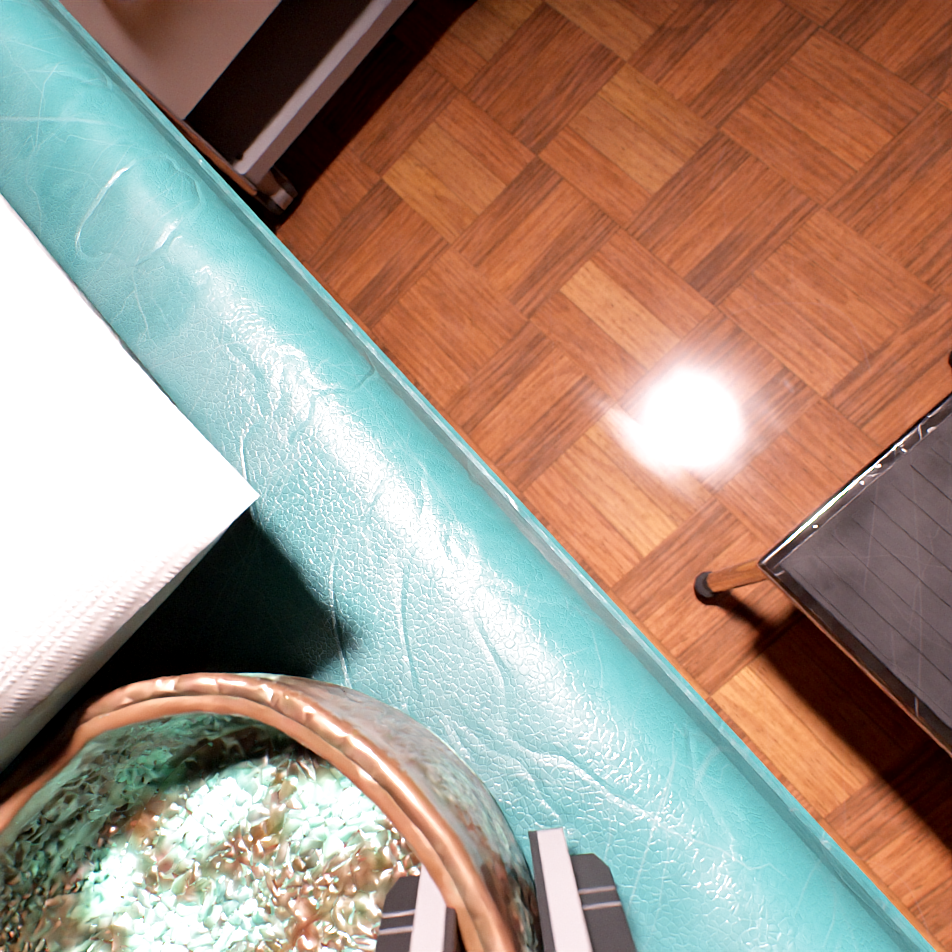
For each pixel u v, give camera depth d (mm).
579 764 147
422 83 907
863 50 740
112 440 114
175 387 192
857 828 655
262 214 962
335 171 933
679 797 143
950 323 683
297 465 177
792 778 677
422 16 919
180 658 180
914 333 691
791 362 724
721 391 742
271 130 830
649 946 138
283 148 846
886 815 649
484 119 872
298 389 181
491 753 153
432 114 896
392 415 183
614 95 821
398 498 169
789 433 716
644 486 755
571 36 848
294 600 172
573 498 778
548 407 800
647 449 759
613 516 762
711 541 727
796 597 491
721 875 137
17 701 120
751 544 715
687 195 780
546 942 98
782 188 748
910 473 476
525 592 161
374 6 805
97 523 112
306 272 244
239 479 116
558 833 126
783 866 141
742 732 696
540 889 110
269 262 209
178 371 193
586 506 772
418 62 913
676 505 742
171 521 113
